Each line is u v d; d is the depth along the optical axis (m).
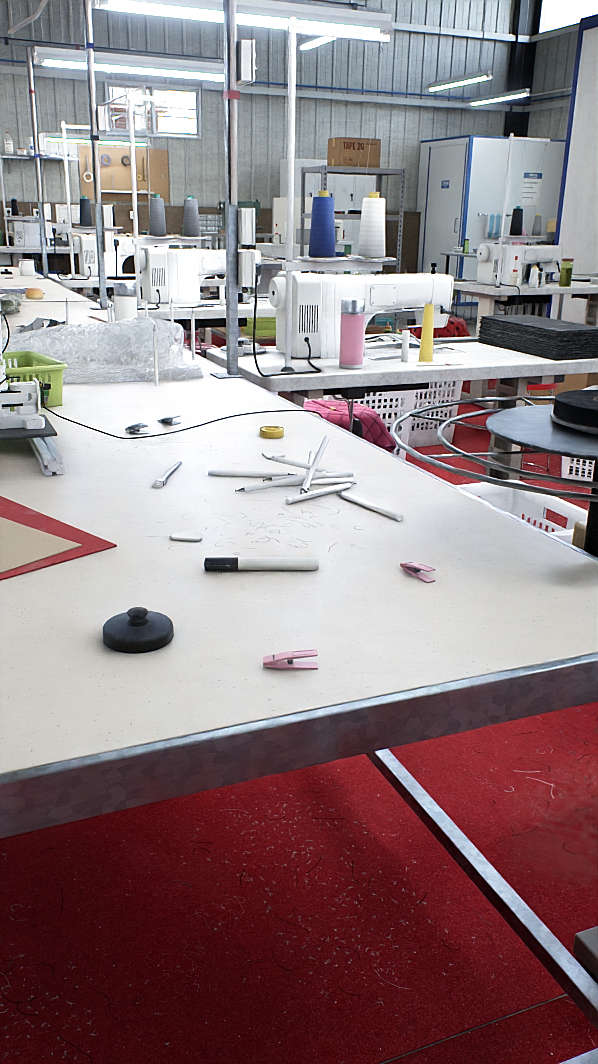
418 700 0.815
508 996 1.450
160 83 11.182
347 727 0.793
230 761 0.755
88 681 0.824
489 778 2.001
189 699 0.797
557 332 2.757
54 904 1.617
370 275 2.762
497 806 1.907
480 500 1.373
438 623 0.956
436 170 12.439
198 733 0.749
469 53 12.614
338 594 1.023
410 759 2.063
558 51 12.438
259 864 1.723
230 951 1.522
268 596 1.013
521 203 12.208
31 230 9.221
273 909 1.614
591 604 1.012
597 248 7.433
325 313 2.711
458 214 12.063
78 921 1.580
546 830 1.838
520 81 12.992
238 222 2.226
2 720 0.759
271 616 0.963
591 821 1.869
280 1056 1.339
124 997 1.432
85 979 1.464
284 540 1.187
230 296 2.276
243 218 2.200
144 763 0.723
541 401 4.964
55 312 3.654
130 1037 1.365
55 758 0.709
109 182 11.277
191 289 4.219
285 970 1.487
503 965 1.508
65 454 1.575
